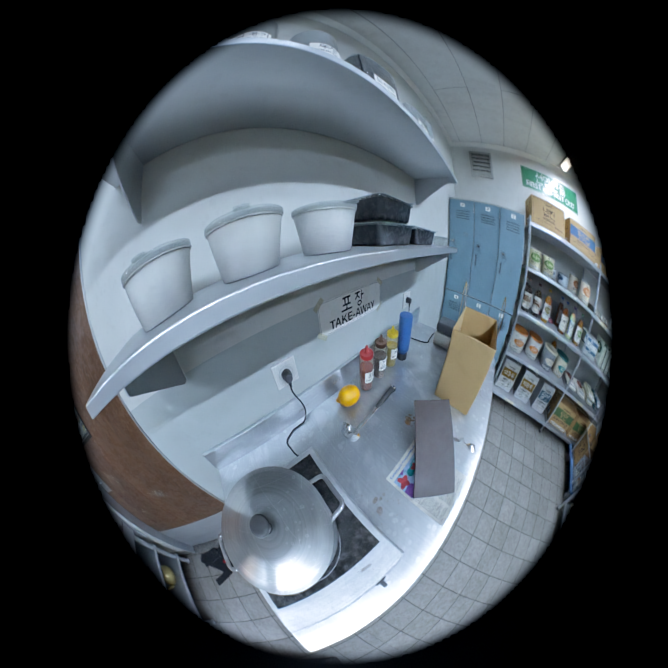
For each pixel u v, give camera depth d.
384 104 0.159
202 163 0.153
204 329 0.121
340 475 0.408
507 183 0.597
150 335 0.088
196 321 0.113
